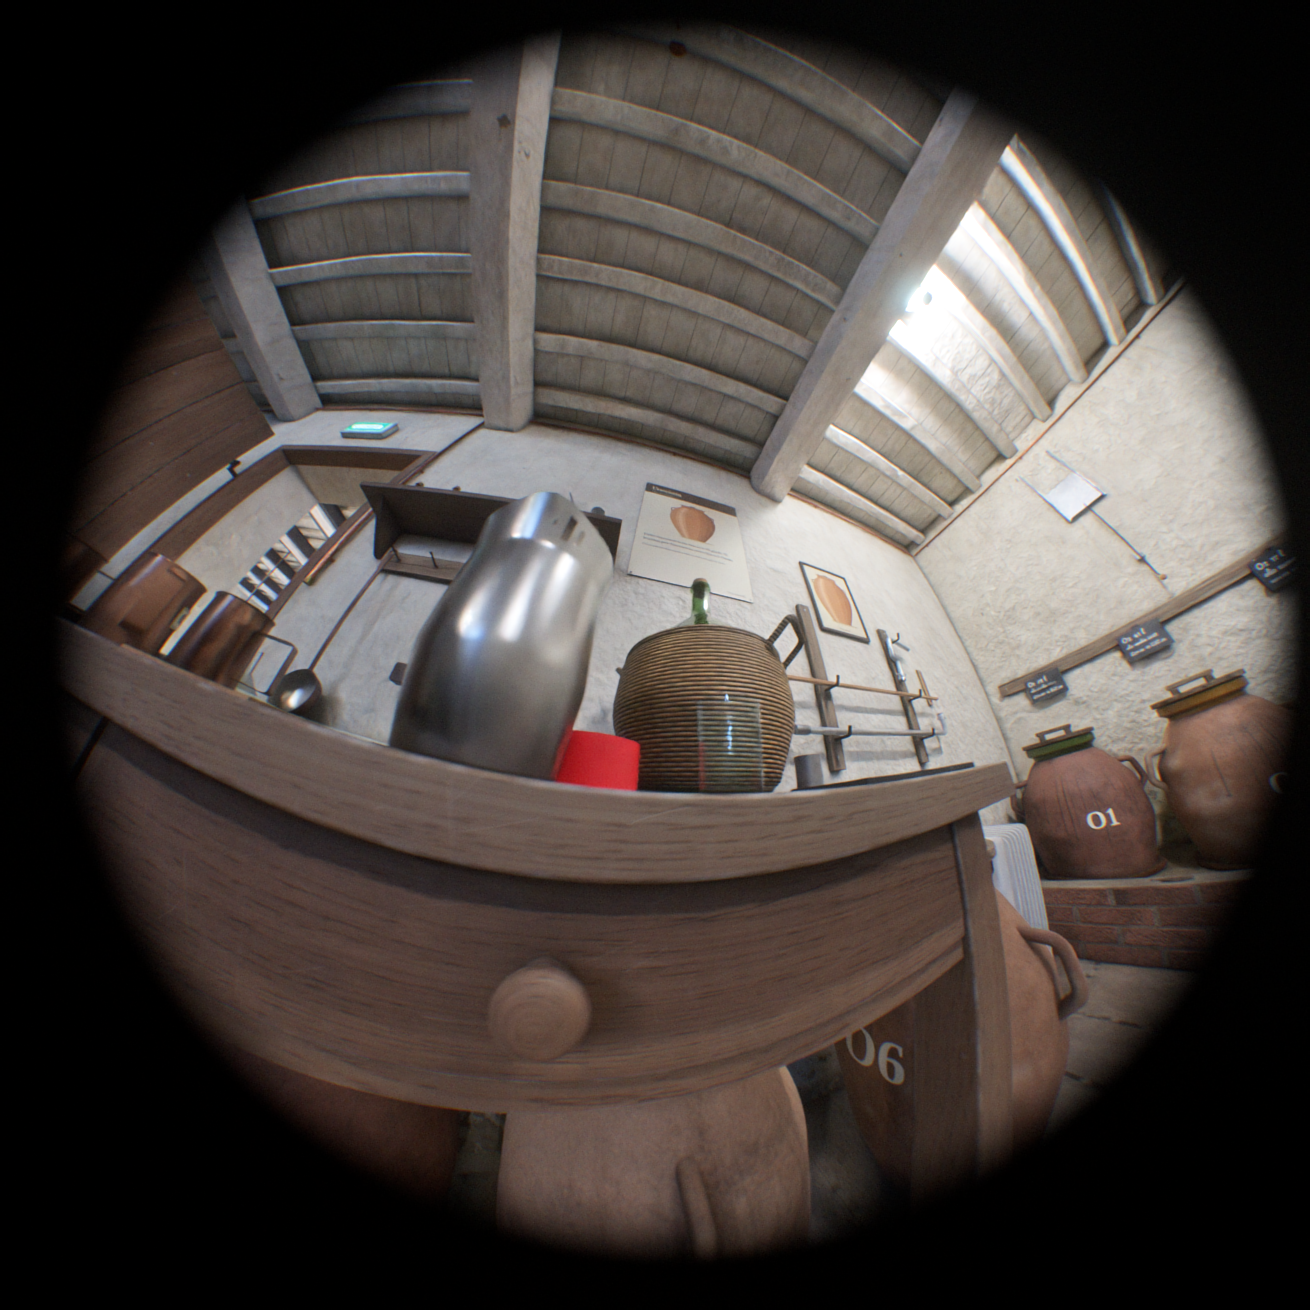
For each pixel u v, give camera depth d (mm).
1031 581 1188
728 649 399
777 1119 102
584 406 1387
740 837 95
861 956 100
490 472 1060
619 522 787
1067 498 921
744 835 96
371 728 479
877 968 96
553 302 945
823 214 560
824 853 99
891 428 1412
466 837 70
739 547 1240
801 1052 70
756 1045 69
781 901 111
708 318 1045
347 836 71
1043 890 520
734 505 1468
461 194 435
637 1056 60
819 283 789
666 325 1082
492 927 76
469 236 601
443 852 65
